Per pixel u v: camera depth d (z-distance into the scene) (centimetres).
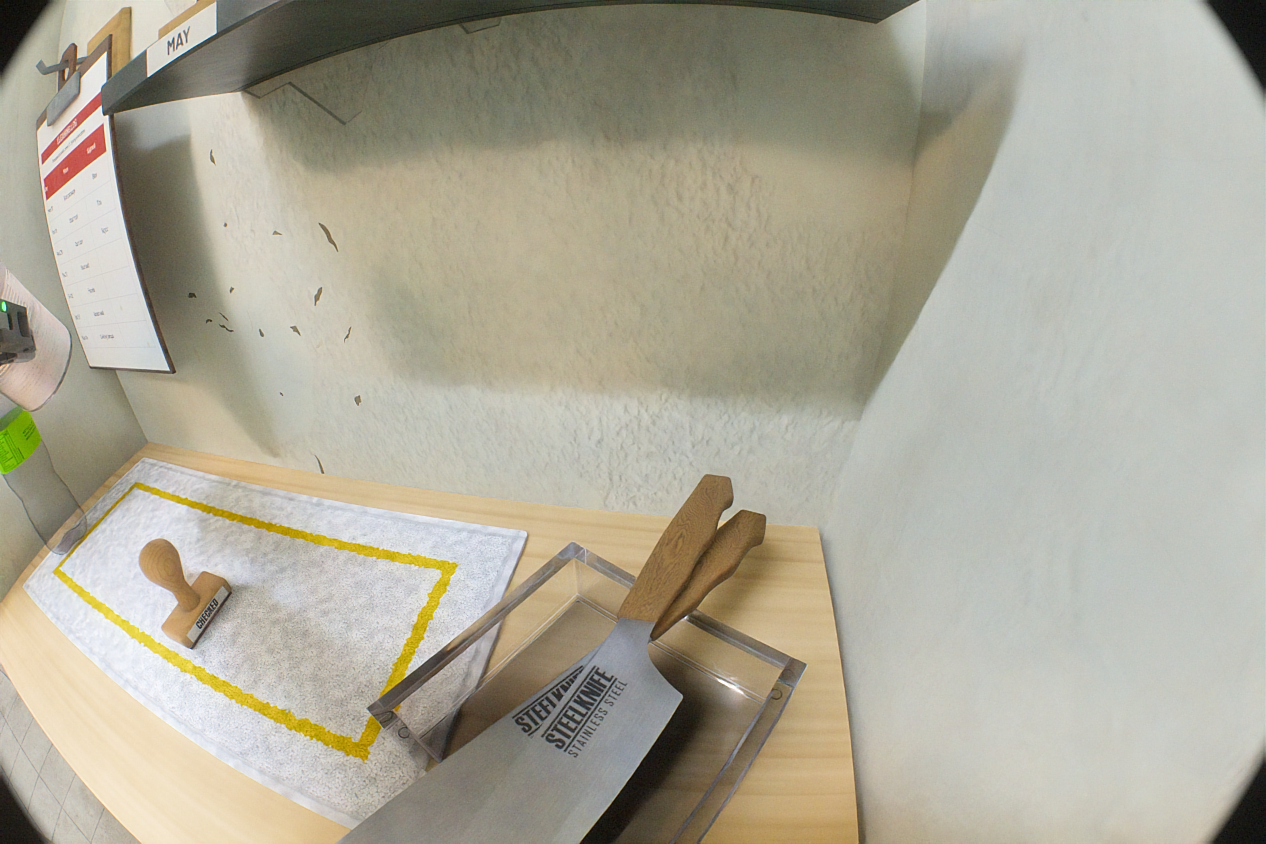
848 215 24.0
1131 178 7.4
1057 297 11.5
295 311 32.2
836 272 25.9
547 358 31.7
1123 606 7.8
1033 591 11.7
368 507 37.6
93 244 23.9
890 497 24.8
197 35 11.3
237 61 15.9
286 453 41.3
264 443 41.1
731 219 25.2
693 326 29.1
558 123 23.4
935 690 16.4
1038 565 11.7
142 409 42.7
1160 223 6.7
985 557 14.9
